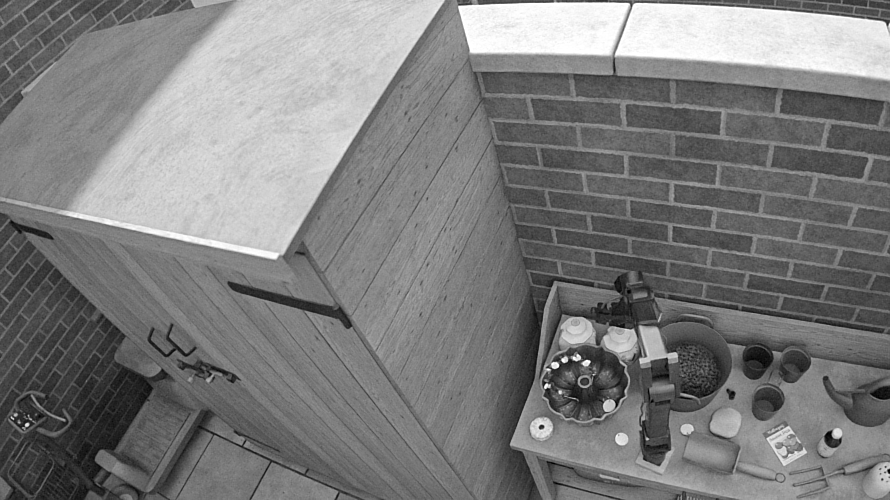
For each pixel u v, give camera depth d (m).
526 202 1.600
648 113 1.214
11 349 2.394
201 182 0.921
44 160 1.219
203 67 1.194
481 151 1.396
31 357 2.504
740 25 1.100
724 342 1.550
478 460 1.701
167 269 1.225
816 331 1.473
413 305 1.197
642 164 1.332
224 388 1.988
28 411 2.169
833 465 1.342
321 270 0.906
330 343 1.147
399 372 1.182
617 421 1.610
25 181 1.193
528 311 1.926
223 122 1.015
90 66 1.501
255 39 1.192
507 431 1.921
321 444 2.034
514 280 1.757
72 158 1.162
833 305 1.412
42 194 1.115
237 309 1.226
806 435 1.421
